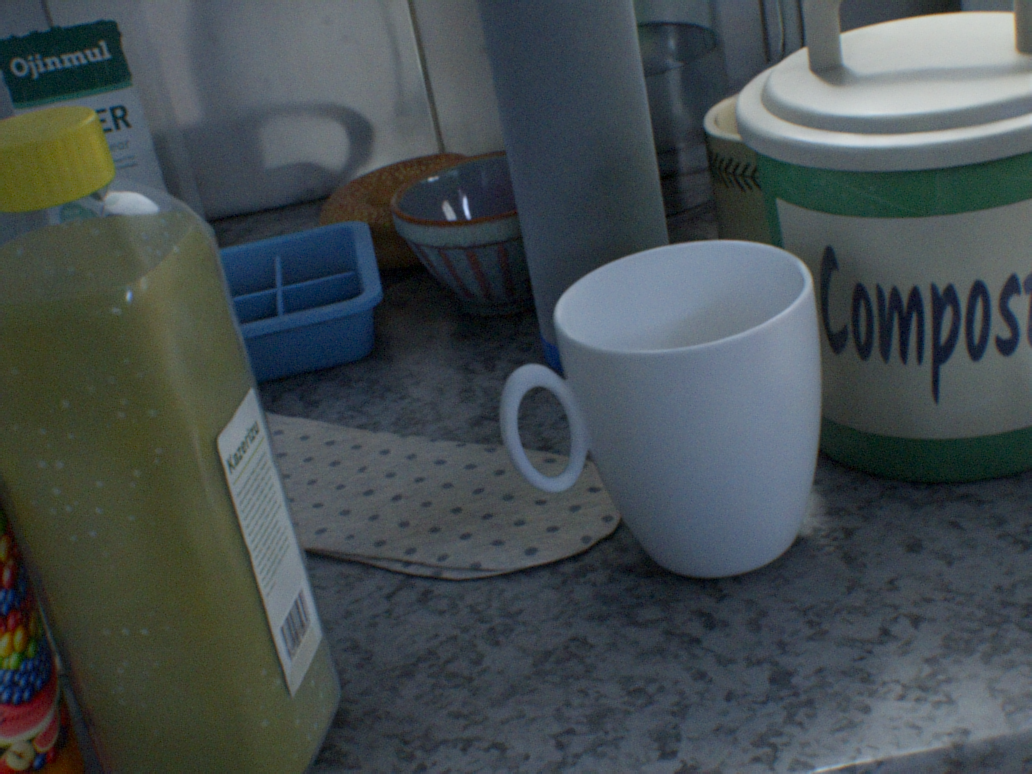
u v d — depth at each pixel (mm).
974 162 532
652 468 537
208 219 1005
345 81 977
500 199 841
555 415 703
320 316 760
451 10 966
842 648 527
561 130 679
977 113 537
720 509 543
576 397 546
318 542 636
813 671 519
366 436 707
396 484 665
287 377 786
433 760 513
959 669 508
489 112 994
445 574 604
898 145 536
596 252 702
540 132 682
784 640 536
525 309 803
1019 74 553
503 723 523
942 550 565
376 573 616
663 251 586
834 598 551
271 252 856
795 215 580
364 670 562
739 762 487
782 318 520
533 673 544
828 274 579
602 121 679
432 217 828
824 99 567
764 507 547
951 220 547
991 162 538
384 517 643
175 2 949
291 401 761
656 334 598
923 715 492
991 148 530
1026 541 561
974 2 918
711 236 847
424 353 782
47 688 512
